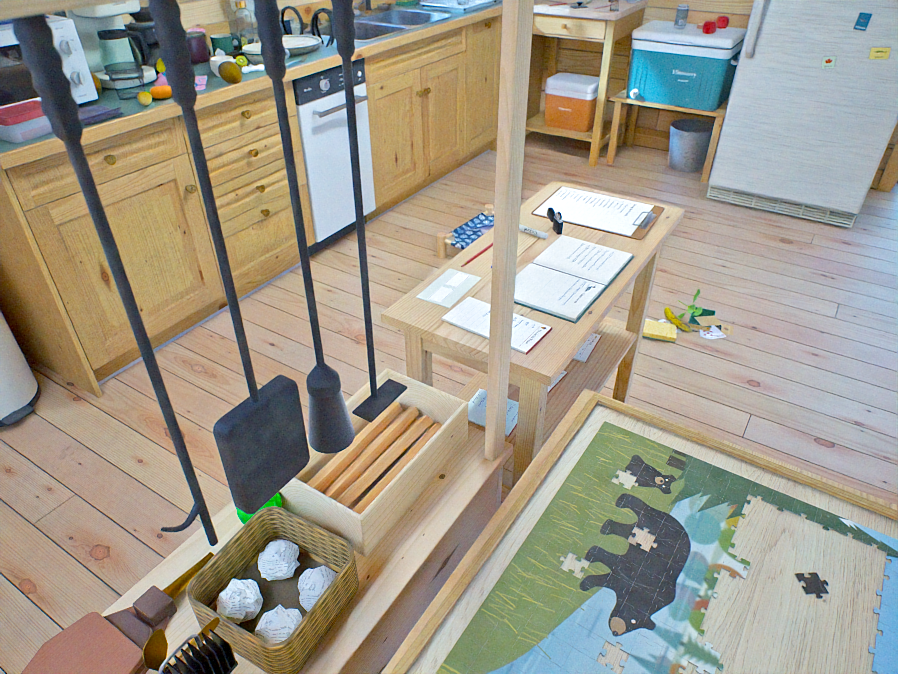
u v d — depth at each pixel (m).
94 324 2.207
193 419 2.216
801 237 3.288
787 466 1.070
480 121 4.005
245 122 2.476
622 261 1.537
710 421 2.190
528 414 1.339
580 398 1.212
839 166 3.193
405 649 0.822
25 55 0.393
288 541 1.033
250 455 0.687
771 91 3.190
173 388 2.351
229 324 2.686
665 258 3.122
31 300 2.178
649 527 0.961
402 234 3.350
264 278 2.923
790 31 3.025
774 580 0.890
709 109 3.648
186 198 2.359
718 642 0.819
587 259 1.547
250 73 2.479
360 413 0.863
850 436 2.127
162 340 2.550
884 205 3.595
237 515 1.131
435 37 3.332
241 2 2.525
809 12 2.949
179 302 2.484
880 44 2.868
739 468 1.058
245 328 2.661
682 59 3.590
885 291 2.860
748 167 3.427
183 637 0.951
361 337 2.603
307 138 2.766
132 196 2.181
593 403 1.177
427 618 0.855
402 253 3.181
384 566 1.045
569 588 0.880
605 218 1.745
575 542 0.940
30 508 1.909
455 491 1.171
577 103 4.086
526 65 0.826
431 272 3.027
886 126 3.007
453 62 3.545
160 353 2.525
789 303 2.786
